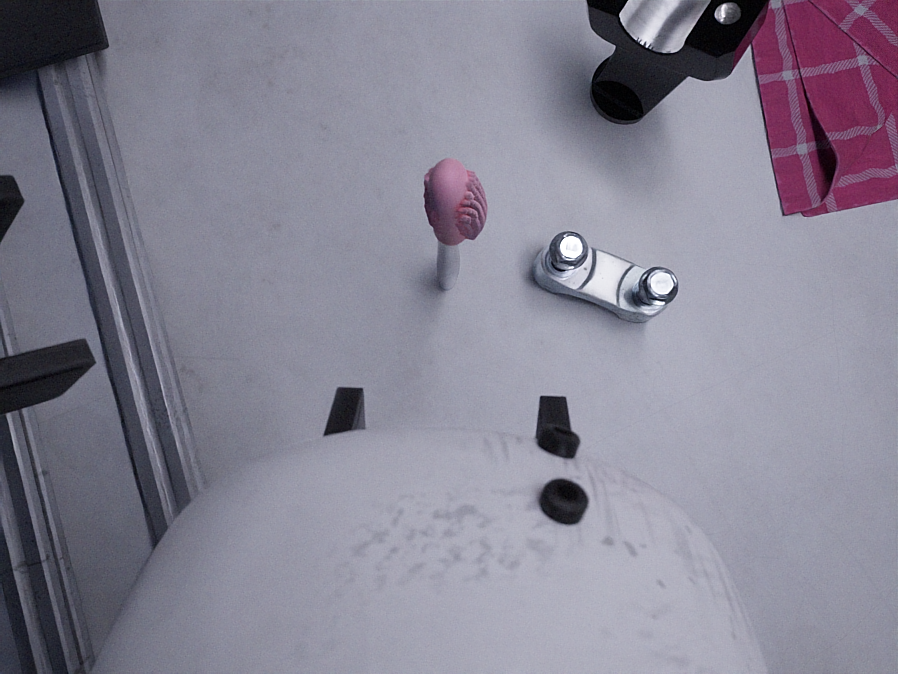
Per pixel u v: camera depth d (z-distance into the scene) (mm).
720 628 73
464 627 62
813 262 331
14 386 108
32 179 338
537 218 334
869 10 335
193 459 319
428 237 334
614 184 335
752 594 319
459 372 329
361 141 338
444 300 331
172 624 69
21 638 301
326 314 331
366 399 328
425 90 340
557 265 295
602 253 310
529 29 341
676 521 85
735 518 322
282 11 344
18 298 334
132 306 312
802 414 325
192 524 83
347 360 330
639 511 81
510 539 71
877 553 320
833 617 318
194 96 341
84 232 315
